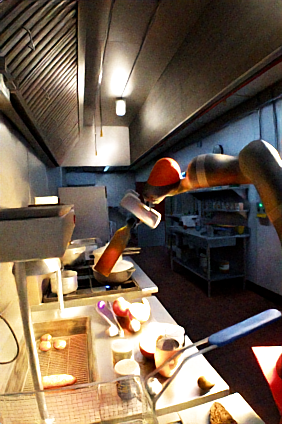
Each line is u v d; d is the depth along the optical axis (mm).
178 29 1354
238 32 946
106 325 1071
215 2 1065
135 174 10558
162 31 1372
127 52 1589
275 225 722
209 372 724
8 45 735
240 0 885
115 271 1433
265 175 703
